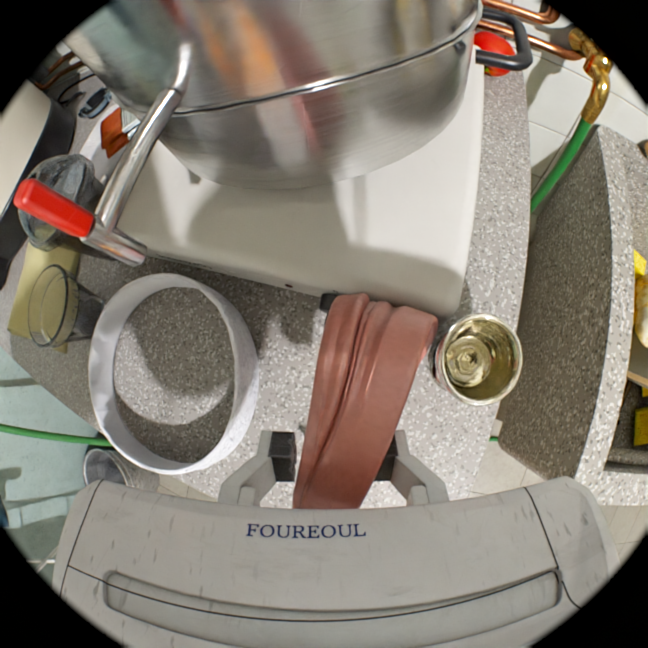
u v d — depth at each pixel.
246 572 0.080
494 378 0.219
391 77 0.129
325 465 0.130
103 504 0.093
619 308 0.311
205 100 0.127
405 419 0.274
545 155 0.505
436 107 0.170
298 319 0.302
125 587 0.068
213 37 0.089
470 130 0.230
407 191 0.230
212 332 0.314
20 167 0.320
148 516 0.093
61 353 0.349
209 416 0.302
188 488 1.218
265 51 0.101
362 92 0.135
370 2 0.084
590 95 0.226
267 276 0.251
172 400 0.311
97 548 0.076
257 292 0.312
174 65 0.101
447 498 0.110
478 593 0.070
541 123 0.431
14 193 0.329
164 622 0.060
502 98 0.305
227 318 0.269
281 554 0.087
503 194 0.289
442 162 0.229
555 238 0.550
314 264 0.232
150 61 0.097
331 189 0.239
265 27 0.088
